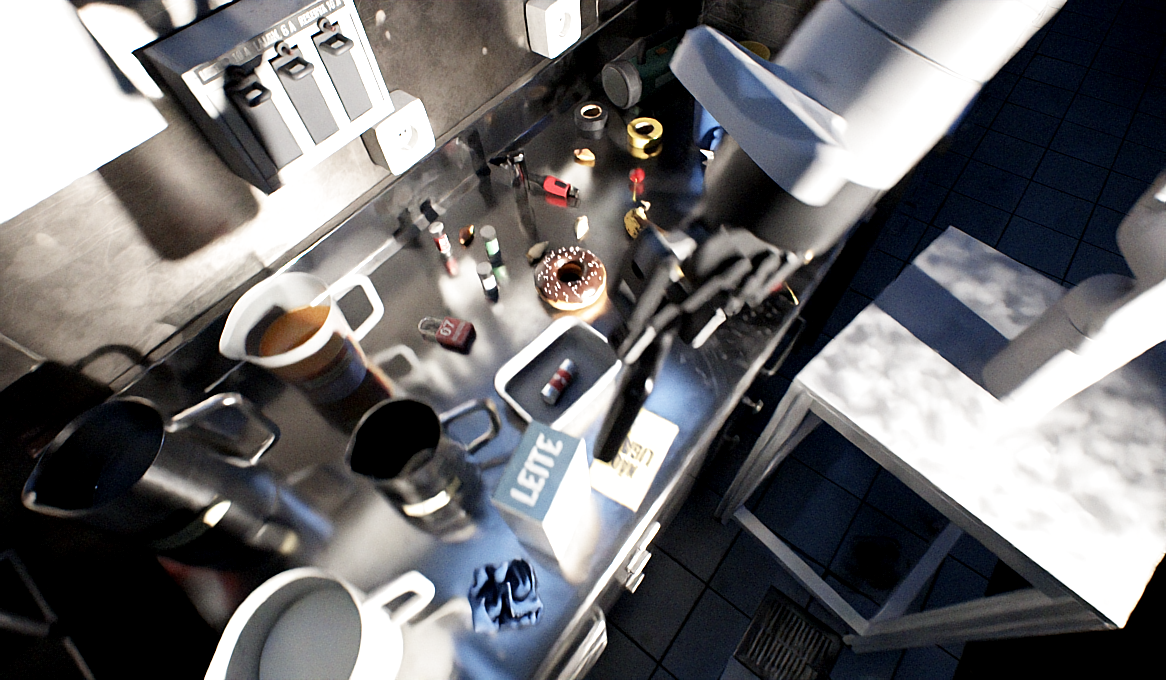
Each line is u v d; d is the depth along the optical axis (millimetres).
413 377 762
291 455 710
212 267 696
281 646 513
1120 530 675
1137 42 2535
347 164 776
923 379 798
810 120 202
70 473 555
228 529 617
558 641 580
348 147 763
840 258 1308
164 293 665
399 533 649
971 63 203
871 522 1472
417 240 901
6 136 380
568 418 690
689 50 225
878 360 819
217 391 761
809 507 1503
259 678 499
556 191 924
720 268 295
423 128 789
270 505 668
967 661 1292
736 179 259
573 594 603
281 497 681
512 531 597
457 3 785
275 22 540
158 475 523
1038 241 1948
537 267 811
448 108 871
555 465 513
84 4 482
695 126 957
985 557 1411
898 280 895
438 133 881
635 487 659
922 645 1016
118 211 583
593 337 730
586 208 919
